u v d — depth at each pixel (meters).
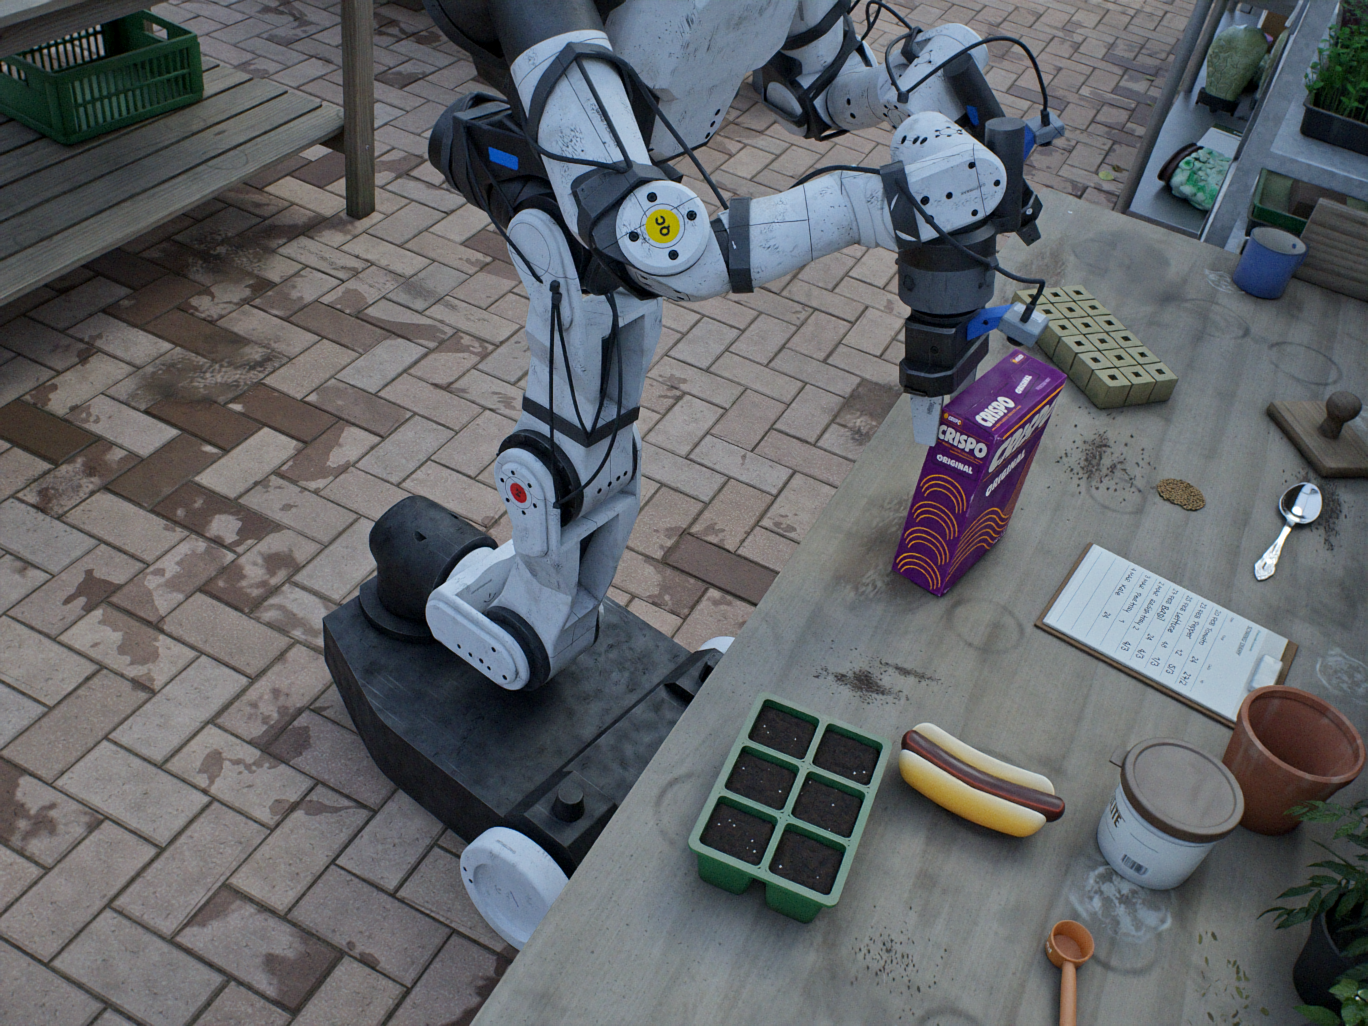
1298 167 2.045
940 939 1.052
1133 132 4.676
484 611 1.964
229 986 1.810
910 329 1.208
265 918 1.891
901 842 1.118
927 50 1.433
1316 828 1.202
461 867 1.893
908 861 1.104
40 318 2.881
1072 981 1.020
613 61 1.130
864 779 1.100
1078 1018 1.017
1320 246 2.014
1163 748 1.121
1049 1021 1.011
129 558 2.382
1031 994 1.027
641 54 1.237
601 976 0.982
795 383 3.139
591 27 1.116
